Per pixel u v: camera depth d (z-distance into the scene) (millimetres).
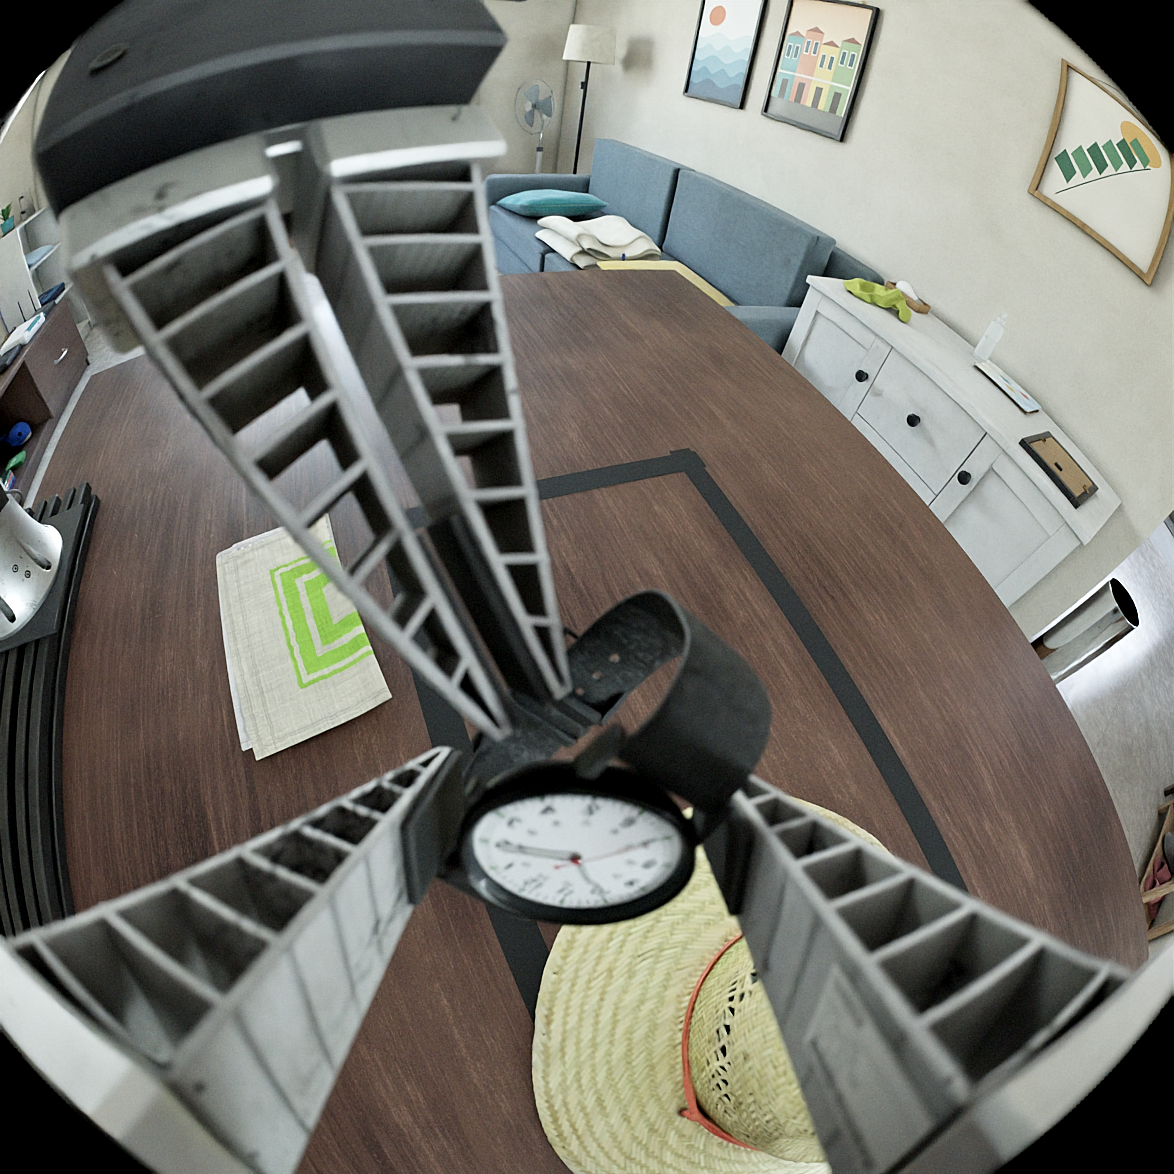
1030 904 316
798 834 63
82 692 348
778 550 551
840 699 447
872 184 1215
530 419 635
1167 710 1335
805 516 591
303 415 53
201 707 369
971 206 943
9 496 305
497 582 70
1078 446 929
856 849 54
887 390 1087
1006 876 339
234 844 310
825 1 847
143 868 277
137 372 651
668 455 623
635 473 595
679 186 1706
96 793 299
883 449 1158
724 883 68
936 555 586
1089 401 854
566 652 117
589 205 2030
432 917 308
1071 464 811
